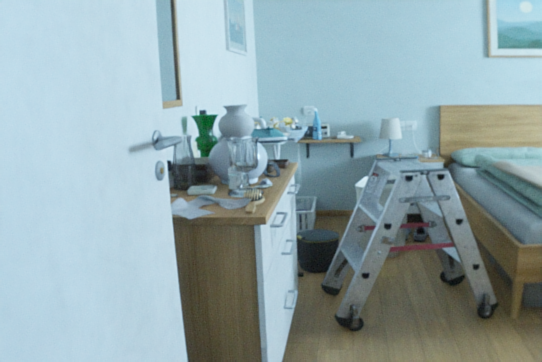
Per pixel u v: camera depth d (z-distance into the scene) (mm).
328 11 4018
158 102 1225
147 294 1147
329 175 4301
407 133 4135
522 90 3923
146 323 1136
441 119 4028
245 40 3662
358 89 4118
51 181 791
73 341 836
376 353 2076
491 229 2621
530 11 3771
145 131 1151
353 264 2383
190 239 1462
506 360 1925
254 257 1445
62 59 817
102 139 956
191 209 1515
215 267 1469
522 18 3793
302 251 3070
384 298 2632
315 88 4166
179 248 1472
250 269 1455
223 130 1856
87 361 876
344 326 2319
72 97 850
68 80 837
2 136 674
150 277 1167
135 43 1093
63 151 825
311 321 2415
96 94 931
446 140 4057
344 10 3998
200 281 1485
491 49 3885
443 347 2080
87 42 894
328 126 4083
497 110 3945
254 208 1469
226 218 1422
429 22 3921
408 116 4105
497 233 2509
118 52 1015
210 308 1500
